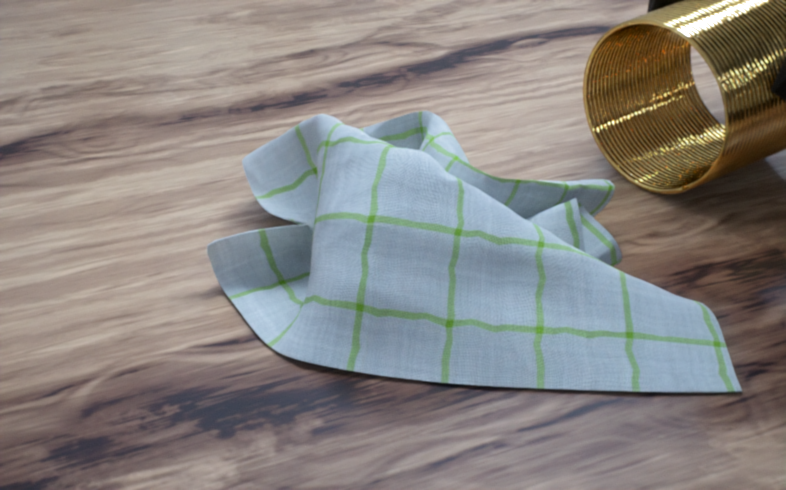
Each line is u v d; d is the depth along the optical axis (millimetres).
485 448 345
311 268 386
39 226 438
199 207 452
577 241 403
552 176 480
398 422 353
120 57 563
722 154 440
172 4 619
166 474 333
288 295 404
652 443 349
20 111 514
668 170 481
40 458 338
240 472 335
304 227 404
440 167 381
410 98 536
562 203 406
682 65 511
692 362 375
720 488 335
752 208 463
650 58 497
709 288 416
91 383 365
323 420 353
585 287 383
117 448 342
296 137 432
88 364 373
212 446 343
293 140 433
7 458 338
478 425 353
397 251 375
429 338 372
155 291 406
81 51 567
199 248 429
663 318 384
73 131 500
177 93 533
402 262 374
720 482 337
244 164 442
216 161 483
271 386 366
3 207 449
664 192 464
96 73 548
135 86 538
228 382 367
